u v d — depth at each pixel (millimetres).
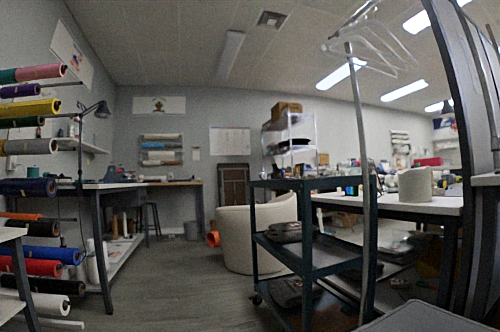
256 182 1312
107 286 1140
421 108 5476
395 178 1557
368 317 830
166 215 3614
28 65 1136
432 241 1338
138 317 1141
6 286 725
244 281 1774
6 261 630
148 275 1830
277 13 2136
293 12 2125
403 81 3786
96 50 2359
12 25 852
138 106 3617
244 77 3765
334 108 4918
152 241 3043
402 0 1731
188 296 1492
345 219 3430
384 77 3688
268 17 2189
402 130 5689
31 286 792
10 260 643
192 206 3769
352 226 3456
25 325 731
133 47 2489
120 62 2783
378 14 2027
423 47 2535
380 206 897
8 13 780
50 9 1240
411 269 1211
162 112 3746
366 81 3922
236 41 2566
